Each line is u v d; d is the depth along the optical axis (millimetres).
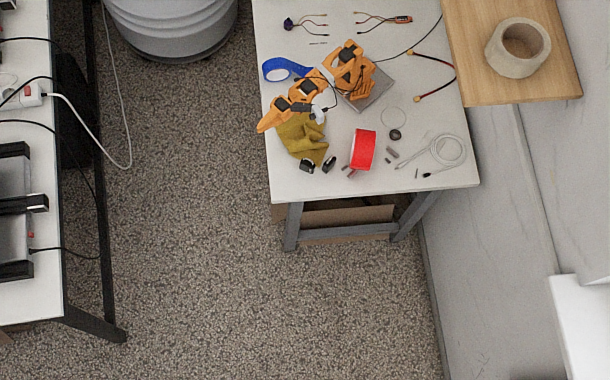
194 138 2484
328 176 1646
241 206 2391
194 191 2405
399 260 2342
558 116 1258
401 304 2283
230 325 2231
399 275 2321
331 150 1672
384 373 2195
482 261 1745
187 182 2417
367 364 2203
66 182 2397
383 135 1695
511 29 1162
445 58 1789
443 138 1699
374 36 1806
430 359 2218
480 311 1794
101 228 2026
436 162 1673
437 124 1713
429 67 1776
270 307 2260
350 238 2278
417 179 1653
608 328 1204
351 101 1713
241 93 2564
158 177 2419
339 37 1800
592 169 1151
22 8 1790
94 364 2166
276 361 2194
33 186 1602
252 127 2511
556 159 1281
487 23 1203
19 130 1656
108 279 2103
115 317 2095
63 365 2160
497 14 1212
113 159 2438
